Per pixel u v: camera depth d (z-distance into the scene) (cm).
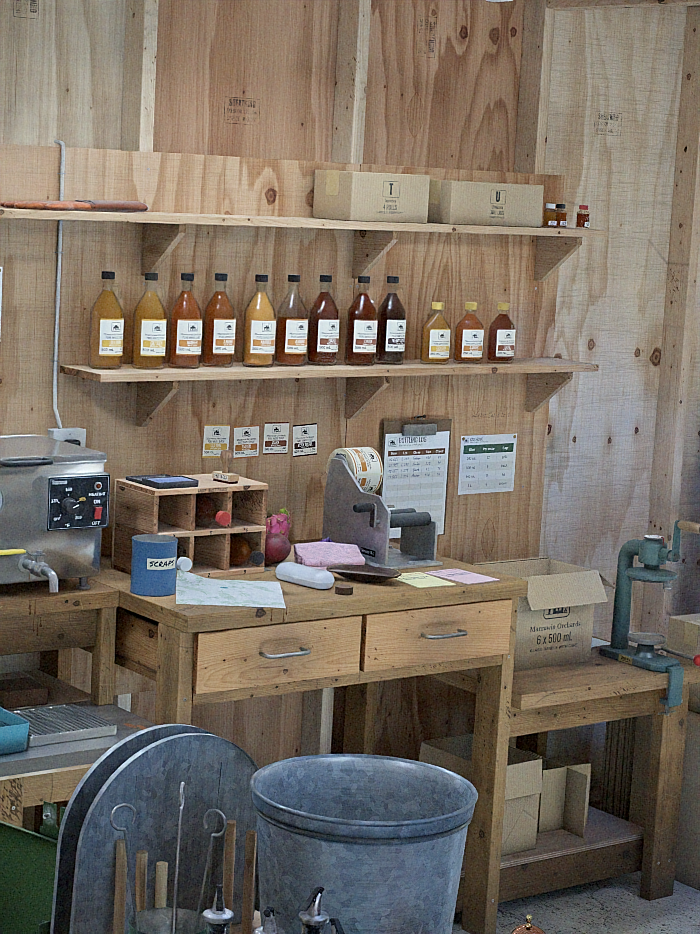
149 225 480.6
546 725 507.0
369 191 499.6
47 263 469.4
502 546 566.7
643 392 605.3
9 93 468.5
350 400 524.5
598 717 517.7
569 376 550.5
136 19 479.5
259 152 511.8
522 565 534.3
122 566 470.7
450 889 263.9
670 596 612.1
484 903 498.8
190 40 495.2
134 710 513.6
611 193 585.9
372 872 255.9
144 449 492.3
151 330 471.7
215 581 465.4
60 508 437.6
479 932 500.8
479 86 551.1
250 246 502.1
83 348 478.2
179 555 469.3
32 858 348.7
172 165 485.5
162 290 488.9
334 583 471.2
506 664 490.5
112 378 462.1
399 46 533.1
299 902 259.4
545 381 557.3
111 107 484.9
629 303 596.6
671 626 556.4
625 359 598.9
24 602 437.4
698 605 633.2
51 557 442.0
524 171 559.1
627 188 589.4
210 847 253.3
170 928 263.5
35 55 471.1
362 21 514.3
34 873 348.7
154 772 284.3
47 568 430.3
